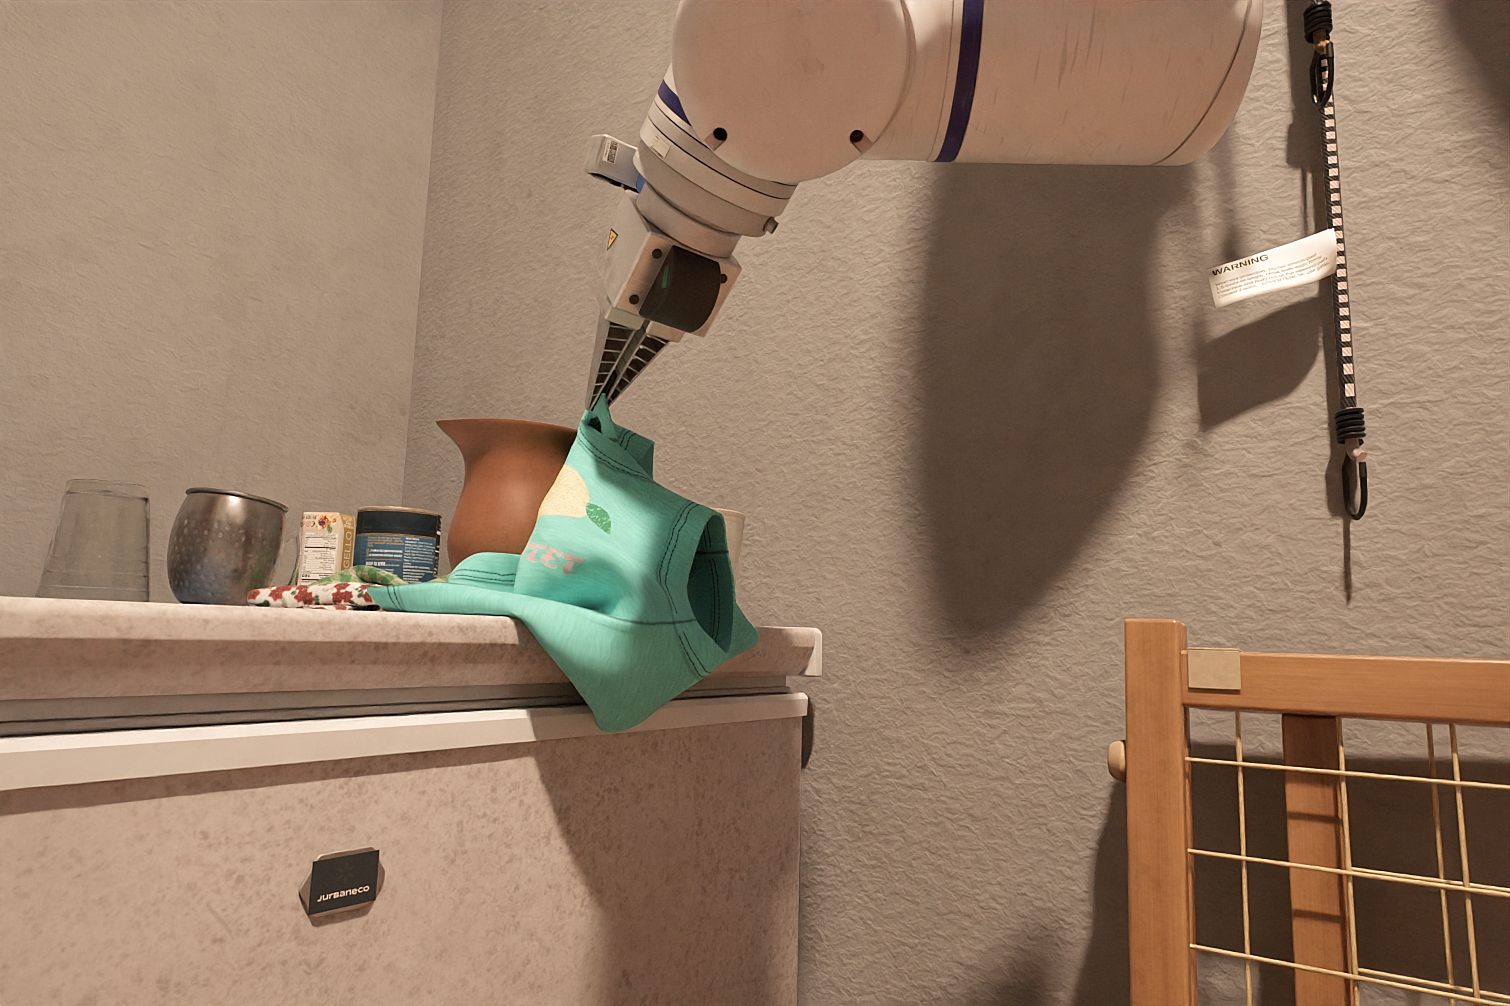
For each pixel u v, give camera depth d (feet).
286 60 3.708
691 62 1.265
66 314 3.050
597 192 3.494
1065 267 2.370
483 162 3.963
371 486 3.874
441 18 4.317
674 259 1.861
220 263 3.451
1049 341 2.369
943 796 2.371
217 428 3.402
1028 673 2.285
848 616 2.607
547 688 1.871
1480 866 1.735
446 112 4.188
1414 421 1.889
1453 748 1.625
